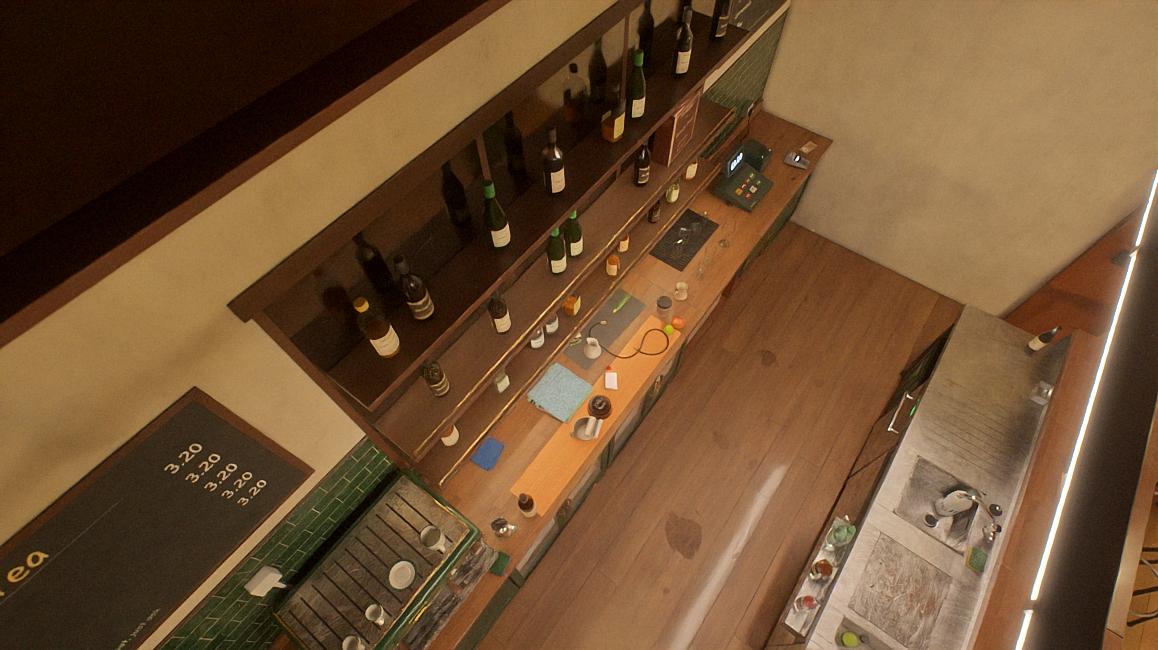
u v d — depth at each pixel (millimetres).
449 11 1417
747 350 4186
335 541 2343
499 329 2257
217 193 1121
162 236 1076
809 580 2787
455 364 2235
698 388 4026
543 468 2818
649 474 3702
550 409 2961
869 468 3245
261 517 1837
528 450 2869
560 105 2025
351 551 2204
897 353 4161
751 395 3993
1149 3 2608
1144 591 2870
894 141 3804
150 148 1394
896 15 3272
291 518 1989
